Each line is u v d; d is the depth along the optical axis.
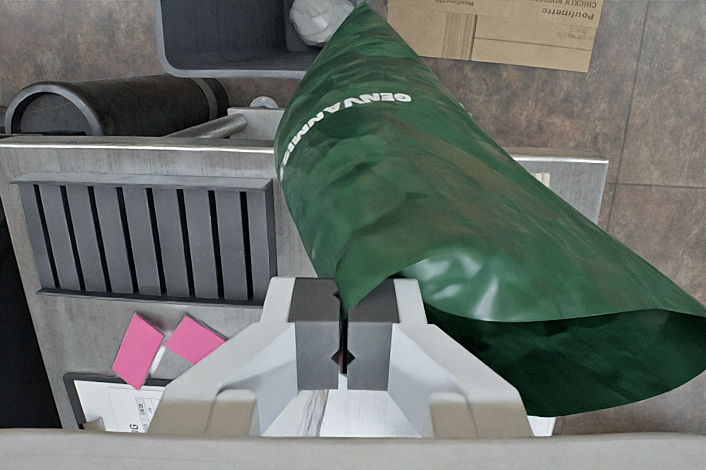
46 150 0.475
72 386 0.579
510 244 0.112
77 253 0.488
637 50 1.157
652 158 1.246
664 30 1.135
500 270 0.105
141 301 0.481
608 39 1.155
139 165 0.472
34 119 0.750
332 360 0.091
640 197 1.286
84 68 1.298
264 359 0.080
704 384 1.473
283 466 0.051
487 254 0.104
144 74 1.291
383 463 0.052
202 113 1.126
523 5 1.141
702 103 1.185
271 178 0.462
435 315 0.172
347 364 0.092
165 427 0.064
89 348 0.559
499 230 0.115
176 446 0.053
